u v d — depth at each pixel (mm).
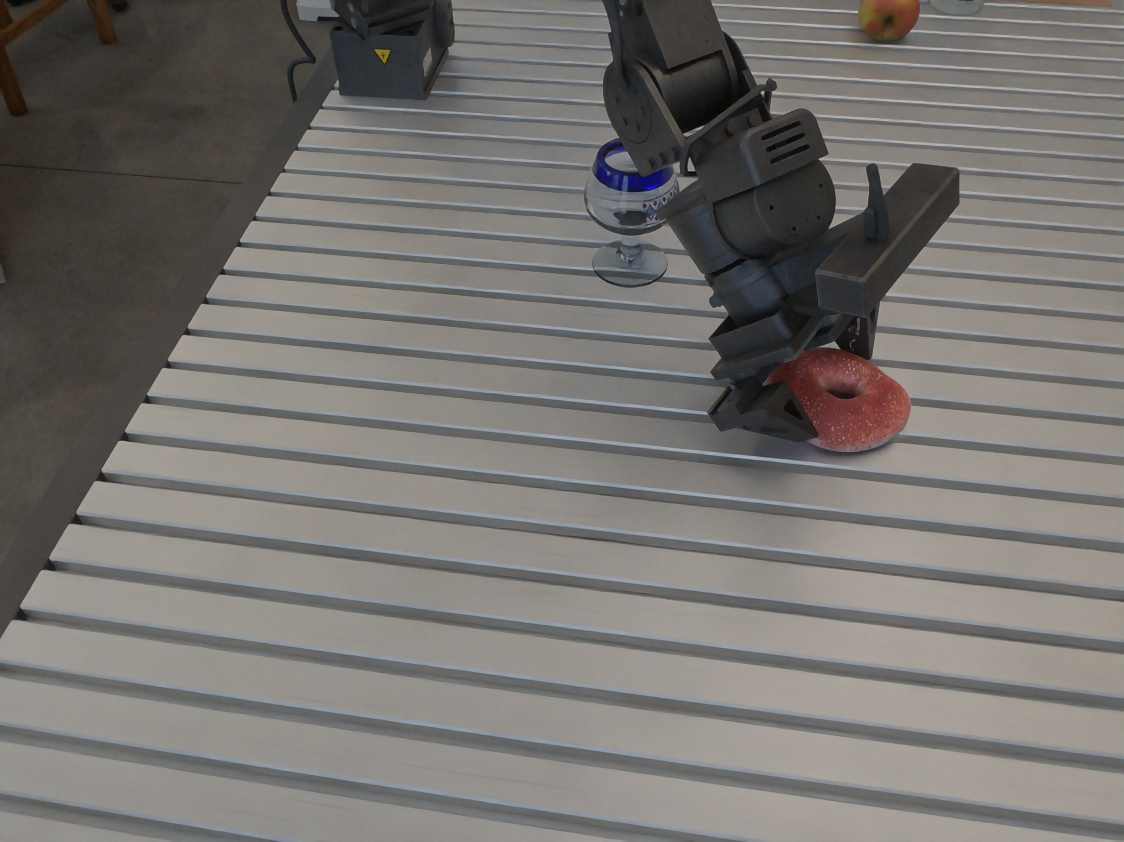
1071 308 786
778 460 692
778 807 532
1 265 2263
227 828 532
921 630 601
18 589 641
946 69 1040
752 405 666
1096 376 736
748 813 530
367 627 612
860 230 587
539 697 578
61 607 627
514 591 626
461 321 798
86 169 2519
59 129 2649
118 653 604
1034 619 603
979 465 683
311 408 736
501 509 669
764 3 1141
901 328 779
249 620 618
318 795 543
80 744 579
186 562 648
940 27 1093
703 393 735
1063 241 841
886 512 659
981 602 612
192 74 2822
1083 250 833
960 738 557
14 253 2297
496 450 704
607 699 589
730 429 711
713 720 566
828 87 1015
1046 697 582
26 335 2108
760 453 696
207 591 647
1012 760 545
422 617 630
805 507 665
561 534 668
